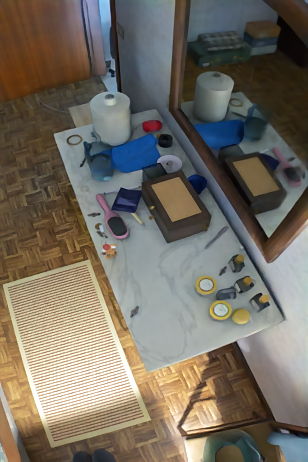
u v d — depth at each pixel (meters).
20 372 1.857
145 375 1.864
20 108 2.898
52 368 1.869
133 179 1.456
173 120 1.565
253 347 1.640
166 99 1.540
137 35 1.540
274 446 1.280
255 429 1.321
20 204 2.408
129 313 1.184
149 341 1.137
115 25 1.770
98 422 1.725
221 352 1.925
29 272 2.162
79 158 1.512
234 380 1.843
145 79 1.704
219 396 1.800
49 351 1.918
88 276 2.147
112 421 1.729
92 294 2.090
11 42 2.419
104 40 2.881
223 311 1.137
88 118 2.069
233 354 1.918
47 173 2.538
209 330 1.154
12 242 2.263
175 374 1.866
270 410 1.684
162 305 1.198
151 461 1.624
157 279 1.245
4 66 2.594
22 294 2.084
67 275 2.149
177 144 1.551
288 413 1.449
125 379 1.847
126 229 1.321
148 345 1.130
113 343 1.948
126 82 2.069
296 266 1.017
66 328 1.987
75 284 2.120
